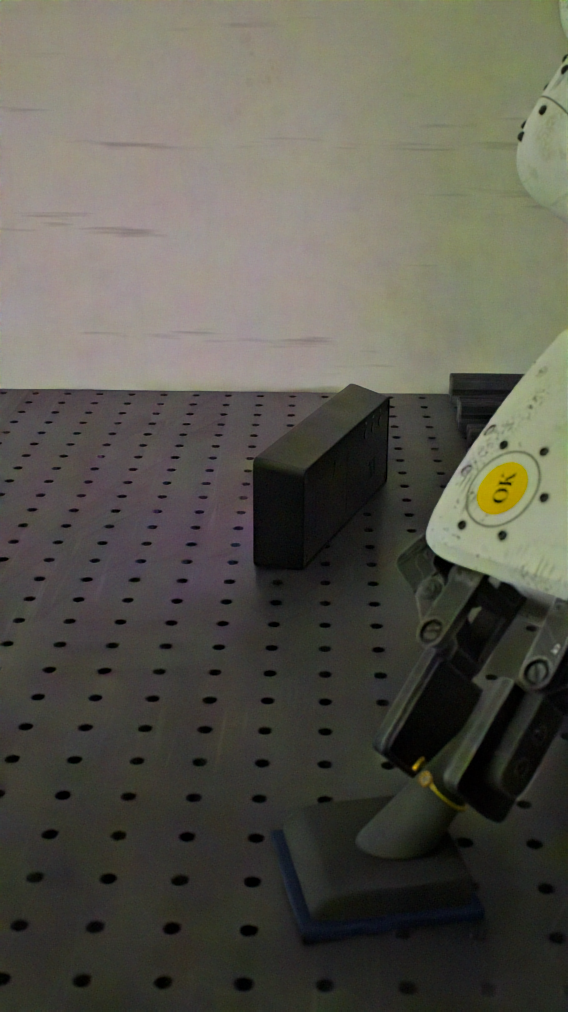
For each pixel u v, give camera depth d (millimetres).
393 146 991
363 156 994
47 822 483
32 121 993
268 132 990
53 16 966
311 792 501
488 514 456
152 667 595
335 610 652
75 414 964
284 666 597
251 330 1045
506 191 1000
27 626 634
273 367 1055
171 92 982
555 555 429
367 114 983
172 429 931
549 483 444
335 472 729
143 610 652
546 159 544
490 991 405
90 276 1033
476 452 477
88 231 1021
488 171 995
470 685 456
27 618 643
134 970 409
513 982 405
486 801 422
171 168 1002
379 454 806
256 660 602
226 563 707
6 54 976
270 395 1014
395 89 976
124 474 841
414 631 631
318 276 1028
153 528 760
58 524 759
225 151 996
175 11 962
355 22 961
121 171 1004
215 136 992
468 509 463
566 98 534
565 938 426
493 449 471
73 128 994
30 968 410
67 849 467
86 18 966
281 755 526
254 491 686
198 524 760
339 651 611
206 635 626
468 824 482
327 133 989
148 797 498
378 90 977
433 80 973
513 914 435
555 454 449
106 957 415
